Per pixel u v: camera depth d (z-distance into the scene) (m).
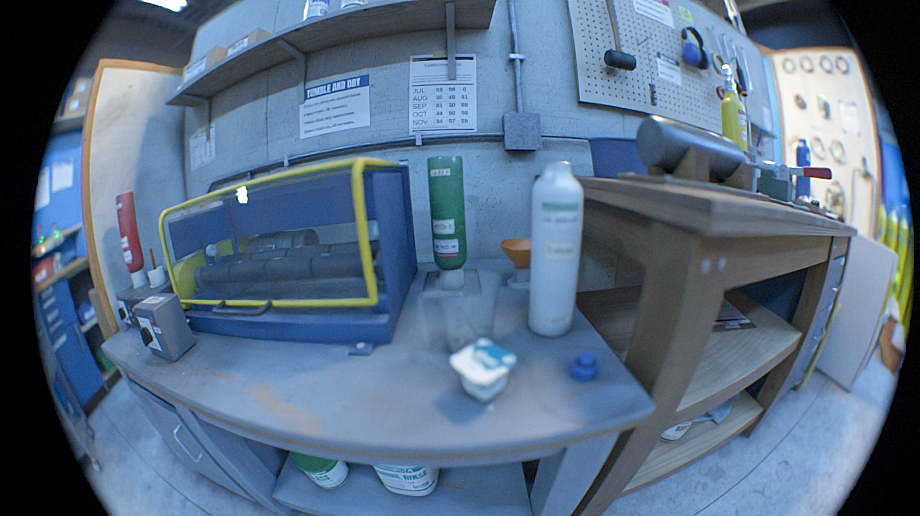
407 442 0.258
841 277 0.361
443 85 0.697
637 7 0.574
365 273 0.393
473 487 0.569
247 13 0.491
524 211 0.835
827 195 0.788
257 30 0.433
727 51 0.563
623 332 0.629
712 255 0.237
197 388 0.265
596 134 0.765
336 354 0.412
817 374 0.532
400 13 0.510
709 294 0.254
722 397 0.381
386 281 0.441
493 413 0.300
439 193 0.573
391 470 0.488
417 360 0.404
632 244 0.399
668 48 0.629
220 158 0.685
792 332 0.418
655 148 0.323
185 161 0.656
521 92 0.696
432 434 0.271
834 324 0.477
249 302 0.397
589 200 0.543
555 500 0.391
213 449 0.333
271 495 0.434
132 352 0.266
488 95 0.716
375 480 0.573
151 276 0.383
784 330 0.443
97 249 0.235
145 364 0.256
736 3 0.848
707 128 0.731
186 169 0.668
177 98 0.440
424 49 0.655
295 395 0.309
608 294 0.843
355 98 0.688
